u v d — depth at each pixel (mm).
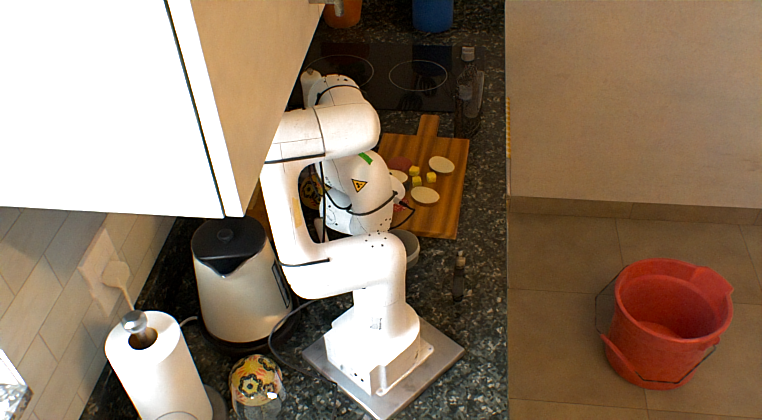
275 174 949
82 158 657
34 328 914
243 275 1119
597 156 2529
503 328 1254
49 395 957
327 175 1120
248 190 701
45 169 674
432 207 1465
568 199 2688
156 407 1008
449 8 1999
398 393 1144
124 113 613
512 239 2663
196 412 1066
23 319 889
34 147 655
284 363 1215
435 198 1468
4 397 885
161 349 959
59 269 963
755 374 2197
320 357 1201
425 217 1444
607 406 2133
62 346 982
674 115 2370
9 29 565
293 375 1196
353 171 1089
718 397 2143
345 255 994
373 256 998
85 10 544
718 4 2082
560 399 2156
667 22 2140
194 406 1055
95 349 1073
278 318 1219
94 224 1048
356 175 1088
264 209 1404
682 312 2246
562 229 2693
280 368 1208
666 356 2031
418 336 1150
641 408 2125
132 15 542
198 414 1073
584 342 2308
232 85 635
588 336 2325
